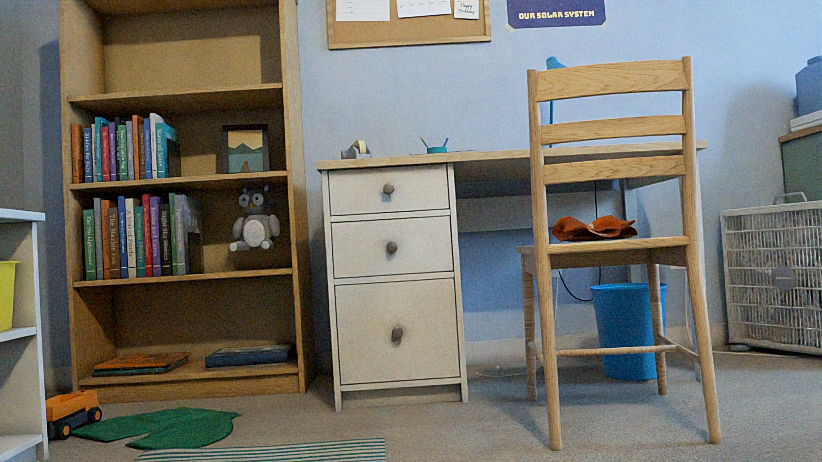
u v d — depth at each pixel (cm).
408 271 175.5
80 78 210.6
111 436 156.5
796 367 187.8
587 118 237.1
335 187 175.8
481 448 134.1
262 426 162.4
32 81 231.1
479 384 196.9
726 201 237.6
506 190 235.1
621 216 230.4
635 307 185.7
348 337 174.3
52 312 228.2
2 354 141.5
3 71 219.6
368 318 174.7
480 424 152.4
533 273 145.8
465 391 174.6
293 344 221.6
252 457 135.1
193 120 230.1
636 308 185.7
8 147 220.7
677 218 236.8
